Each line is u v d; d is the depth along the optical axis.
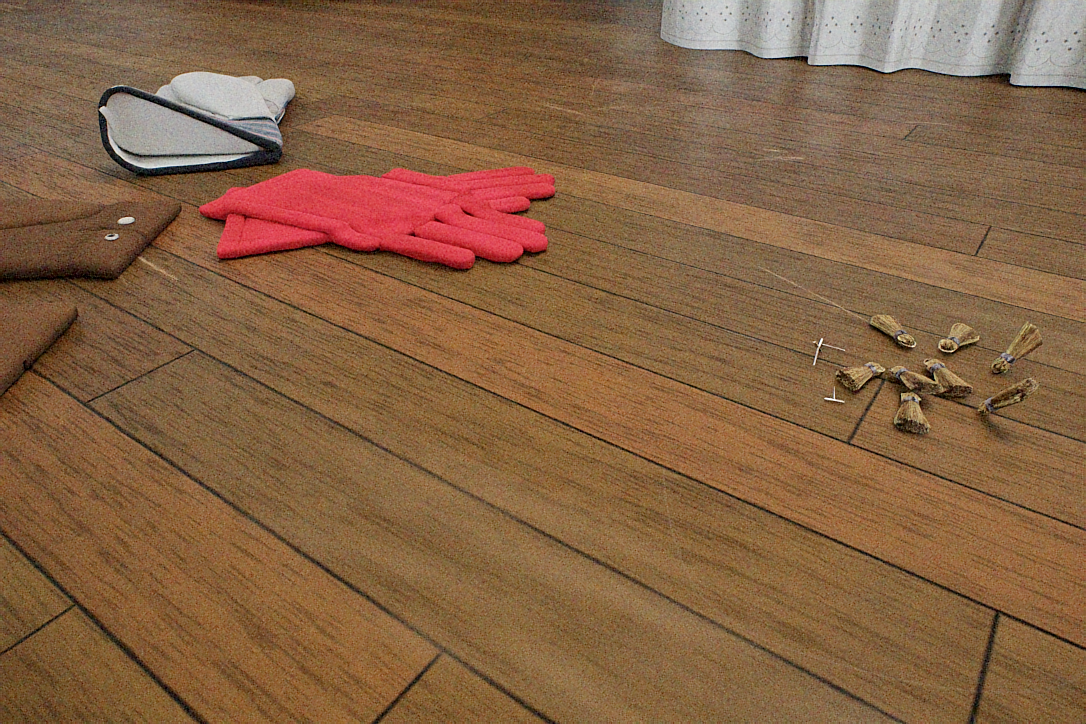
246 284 0.436
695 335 0.384
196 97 0.666
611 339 0.381
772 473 0.295
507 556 0.260
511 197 0.531
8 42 1.110
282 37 1.133
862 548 0.262
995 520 0.272
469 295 0.422
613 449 0.308
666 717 0.210
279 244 0.470
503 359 0.366
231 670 0.223
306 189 0.526
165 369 0.361
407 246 0.459
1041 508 0.278
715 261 0.457
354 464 0.301
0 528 0.273
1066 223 0.503
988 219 0.510
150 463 0.303
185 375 0.356
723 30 1.006
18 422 0.327
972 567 0.254
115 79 0.899
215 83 0.676
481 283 0.435
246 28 1.207
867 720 0.208
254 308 0.412
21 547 0.265
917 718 0.209
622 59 0.969
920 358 0.364
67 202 0.501
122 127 0.595
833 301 0.413
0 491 0.290
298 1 1.475
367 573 0.254
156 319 0.403
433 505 0.281
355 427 0.322
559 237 0.489
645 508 0.279
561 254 0.467
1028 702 0.213
